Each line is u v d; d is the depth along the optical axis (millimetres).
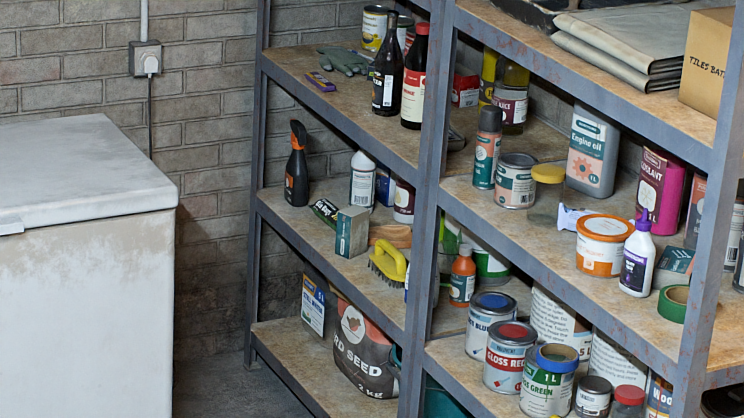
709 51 2799
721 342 2939
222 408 4477
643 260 3048
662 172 3299
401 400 3831
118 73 4250
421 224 3624
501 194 3433
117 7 4175
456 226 4055
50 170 3770
